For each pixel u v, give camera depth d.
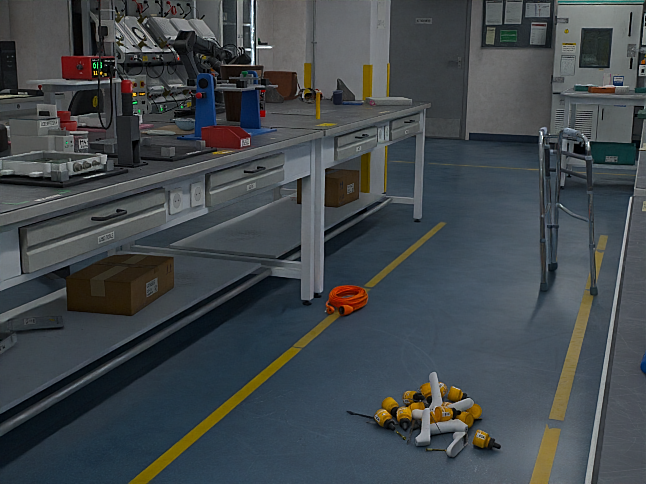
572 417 3.096
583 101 7.732
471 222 6.427
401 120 5.627
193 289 3.924
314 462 2.740
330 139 4.438
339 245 5.650
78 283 3.556
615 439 0.959
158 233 5.929
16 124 3.016
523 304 4.426
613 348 1.255
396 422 3.035
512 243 5.770
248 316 4.176
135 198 2.739
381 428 2.987
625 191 7.870
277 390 3.299
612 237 5.989
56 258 2.391
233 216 6.531
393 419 3.059
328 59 6.514
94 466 2.697
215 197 3.254
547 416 3.101
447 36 11.683
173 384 3.343
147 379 3.389
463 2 11.527
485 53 11.559
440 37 11.716
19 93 6.475
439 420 2.954
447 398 3.204
